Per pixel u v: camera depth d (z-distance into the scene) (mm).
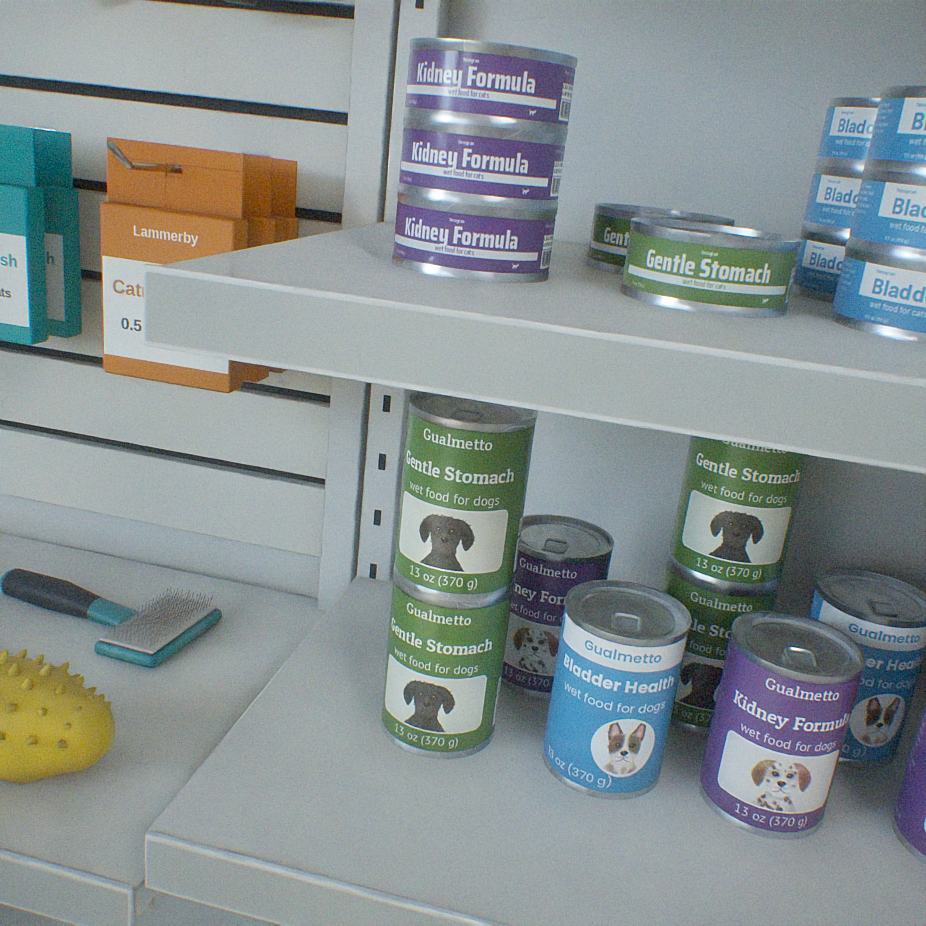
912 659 615
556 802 570
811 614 648
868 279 456
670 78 685
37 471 893
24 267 728
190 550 893
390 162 717
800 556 766
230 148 761
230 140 759
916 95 428
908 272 440
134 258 656
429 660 577
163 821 520
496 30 702
